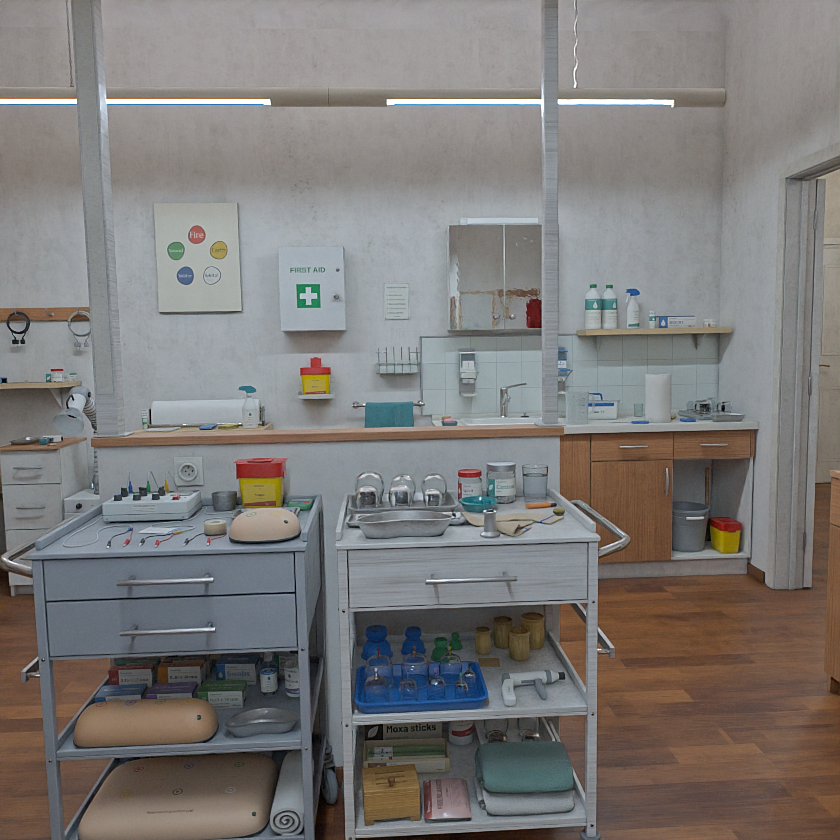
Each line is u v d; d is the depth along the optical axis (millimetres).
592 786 1727
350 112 4200
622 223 4351
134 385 4279
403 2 4079
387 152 4234
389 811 1746
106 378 2065
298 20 4128
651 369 4438
